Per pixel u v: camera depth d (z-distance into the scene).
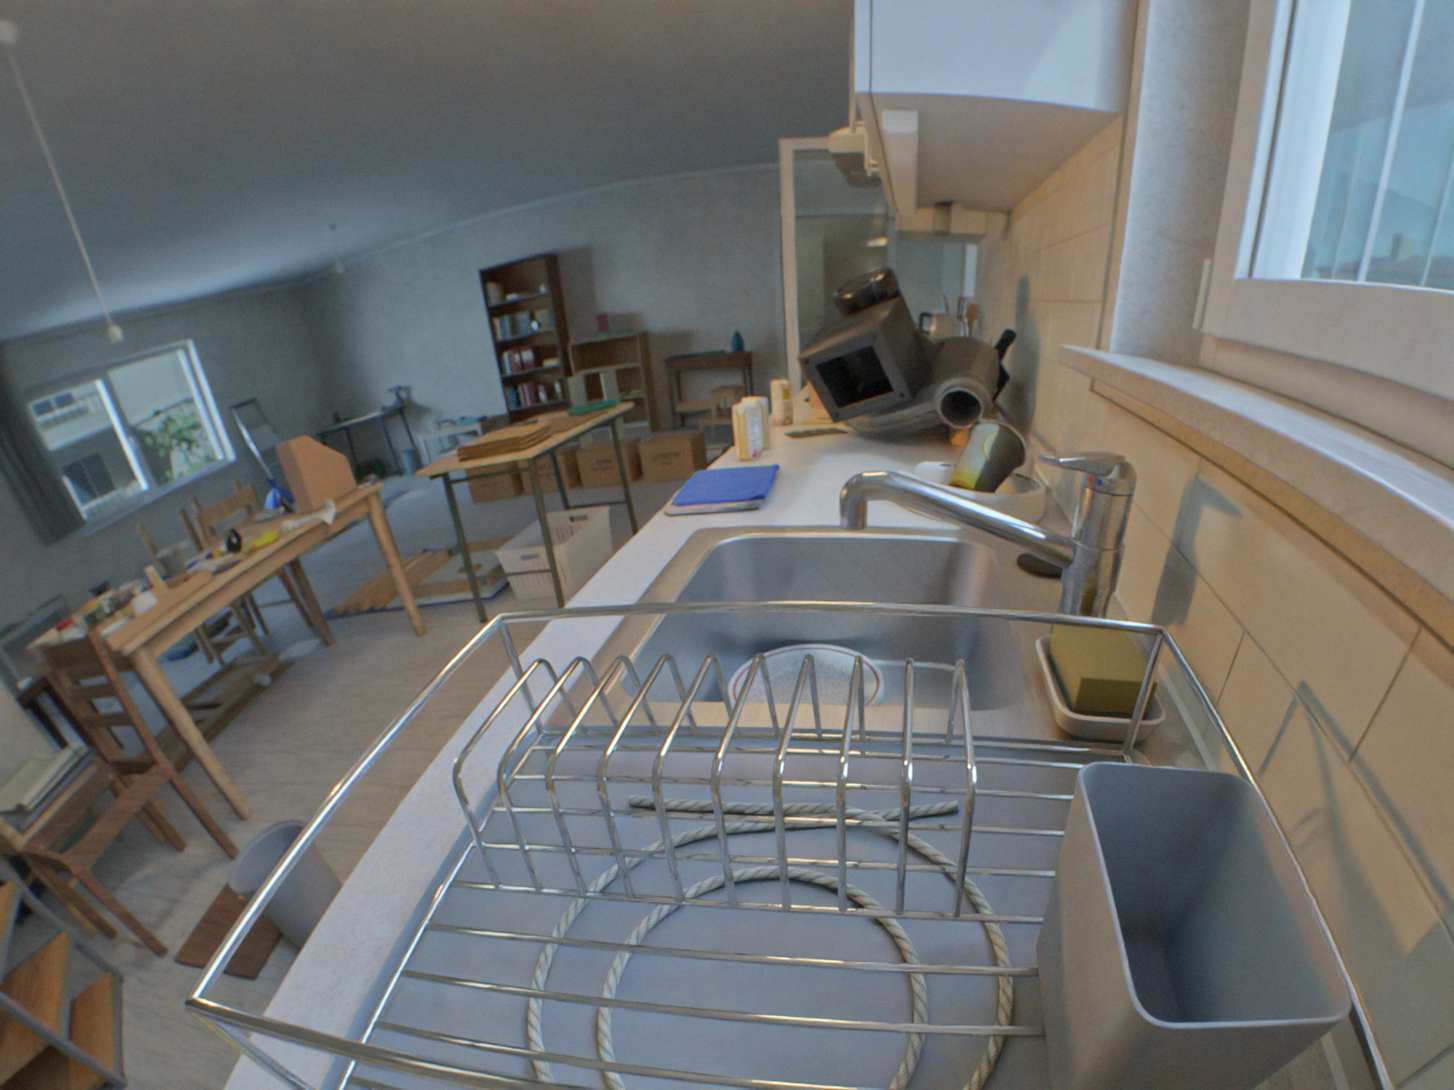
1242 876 0.224
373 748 0.254
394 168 2.332
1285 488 0.335
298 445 1.691
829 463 1.051
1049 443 0.961
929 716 0.474
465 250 4.403
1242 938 0.220
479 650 2.418
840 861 0.292
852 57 0.599
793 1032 0.291
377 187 2.543
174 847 1.581
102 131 0.783
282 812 1.708
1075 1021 0.213
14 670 2.383
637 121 2.628
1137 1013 0.158
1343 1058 0.271
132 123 0.836
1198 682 0.293
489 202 3.773
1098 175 0.572
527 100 1.972
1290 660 0.337
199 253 2.277
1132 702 0.447
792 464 1.049
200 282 2.833
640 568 0.700
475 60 1.432
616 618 0.605
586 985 0.304
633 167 3.674
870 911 0.312
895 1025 0.268
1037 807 0.400
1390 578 0.250
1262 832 0.212
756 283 4.923
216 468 4.071
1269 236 0.441
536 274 4.685
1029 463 0.923
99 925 1.237
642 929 0.322
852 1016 0.297
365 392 5.351
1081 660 0.450
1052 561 0.513
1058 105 0.469
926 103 0.502
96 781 1.210
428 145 2.170
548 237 4.436
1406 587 0.239
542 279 4.731
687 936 0.328
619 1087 0.261
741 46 1.794
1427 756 0.226
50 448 2.351
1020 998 0.304
